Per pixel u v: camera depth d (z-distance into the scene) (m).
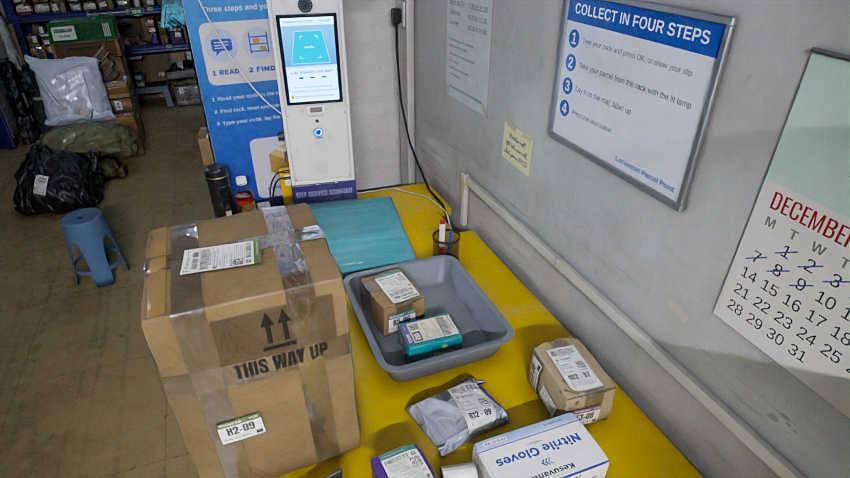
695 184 0.877
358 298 1.388
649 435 1.037
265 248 0.858
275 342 0.798
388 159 2.332
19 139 4.623
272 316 0.775
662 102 0.900
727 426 0.889
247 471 0.918
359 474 0.965
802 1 0.655
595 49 1.032
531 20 1.227
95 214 2.638
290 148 1.670
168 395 0.775
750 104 0.754
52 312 2.527
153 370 2.201
